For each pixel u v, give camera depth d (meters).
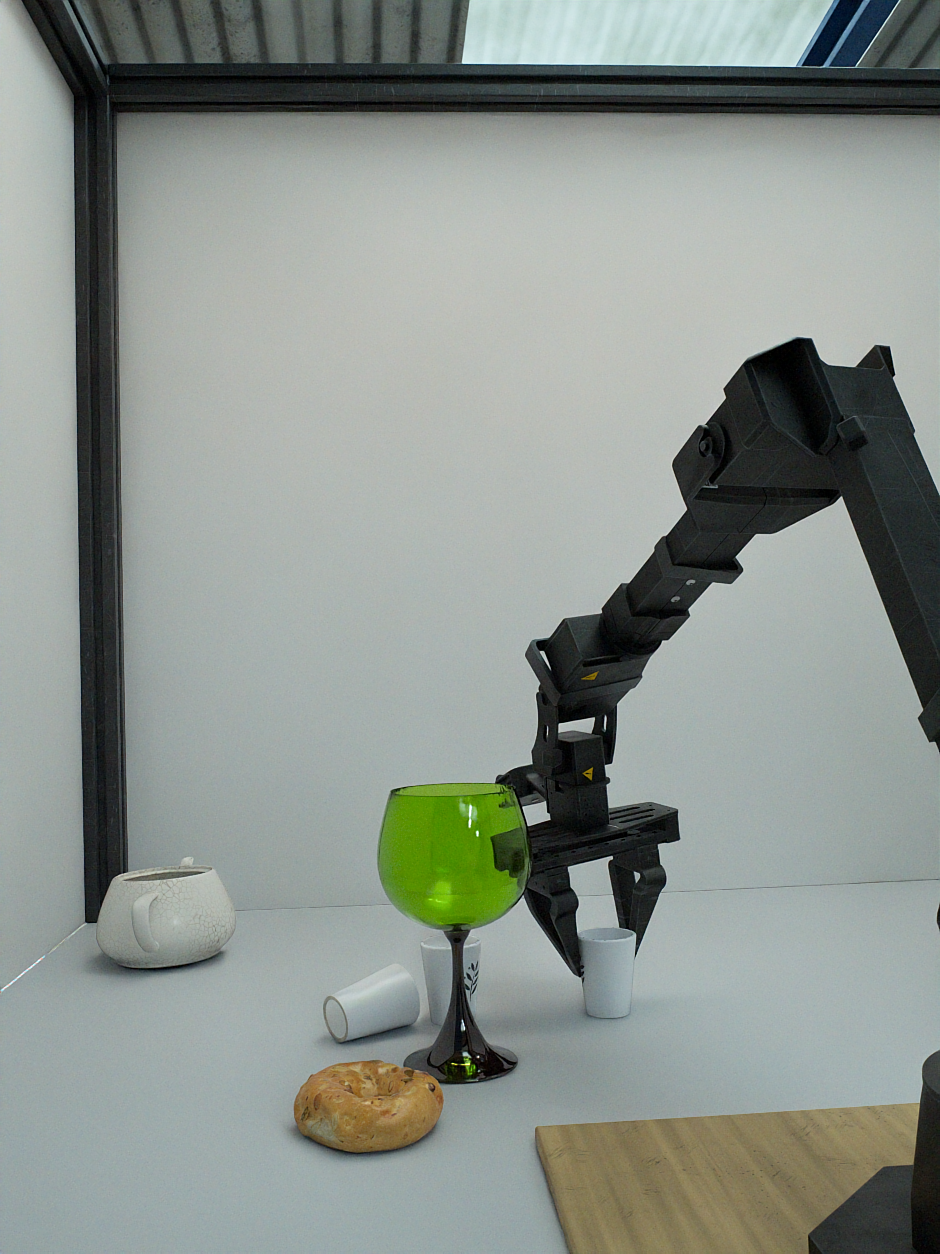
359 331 1.349
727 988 0.932
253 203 1.348
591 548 1.355
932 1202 0.454
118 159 1.340
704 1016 0.859
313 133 1.356
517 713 1.341
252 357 1.340
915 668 0.513
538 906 0.880
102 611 1.277
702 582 0.733
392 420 1.347
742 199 1.386
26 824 1.072
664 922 1.183
